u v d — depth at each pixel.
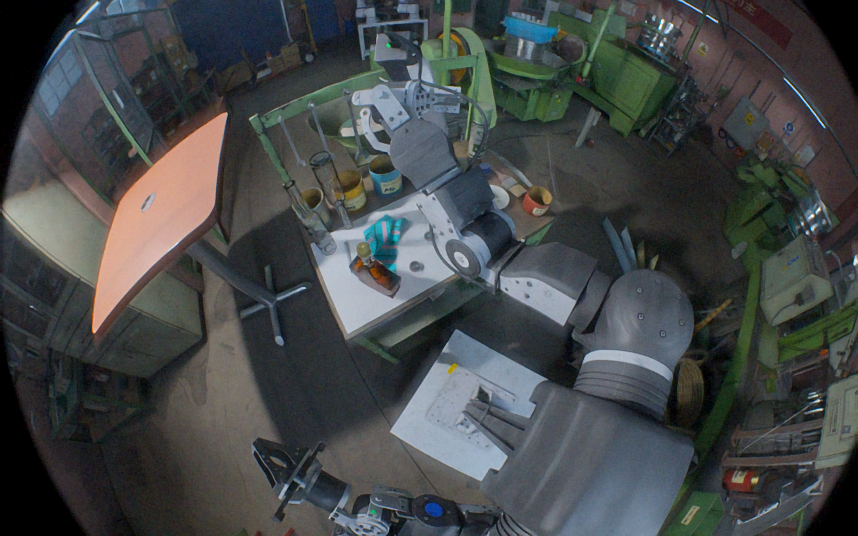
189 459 0.780
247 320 1.308
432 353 1.309
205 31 2.162
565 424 0.154
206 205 0.428
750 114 1.736
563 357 1.313
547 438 0.164
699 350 0.728
